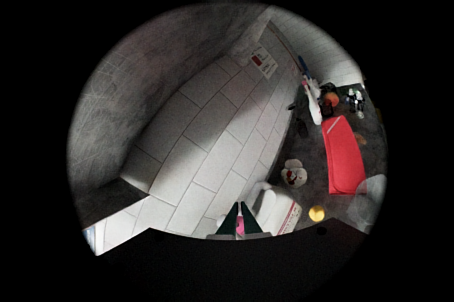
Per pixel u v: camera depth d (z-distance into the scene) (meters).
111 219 0.153
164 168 0.242
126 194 0.146
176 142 0.252
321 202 0.262
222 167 0.331
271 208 0.212
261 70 0.374
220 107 0.305
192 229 0.294
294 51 0.683
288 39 0.603
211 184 0.317
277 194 0.225
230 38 0.164
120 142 0.122
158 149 0.230
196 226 0.301
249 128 0.372
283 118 0.492
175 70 0.136
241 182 0.377
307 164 0.391
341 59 0.370
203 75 0.260
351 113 0.251
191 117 0.264
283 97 0.490
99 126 0.057
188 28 0.060
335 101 0.314
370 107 0.148
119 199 0.119
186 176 0.275
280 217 0.203
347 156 0.222
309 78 0.345
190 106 0.258
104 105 0.050
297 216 0.280
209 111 0.288
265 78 0.403
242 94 0.342
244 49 0.229
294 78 0.593
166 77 0.131
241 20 0.096
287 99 0.515
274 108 0.445
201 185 0.300
